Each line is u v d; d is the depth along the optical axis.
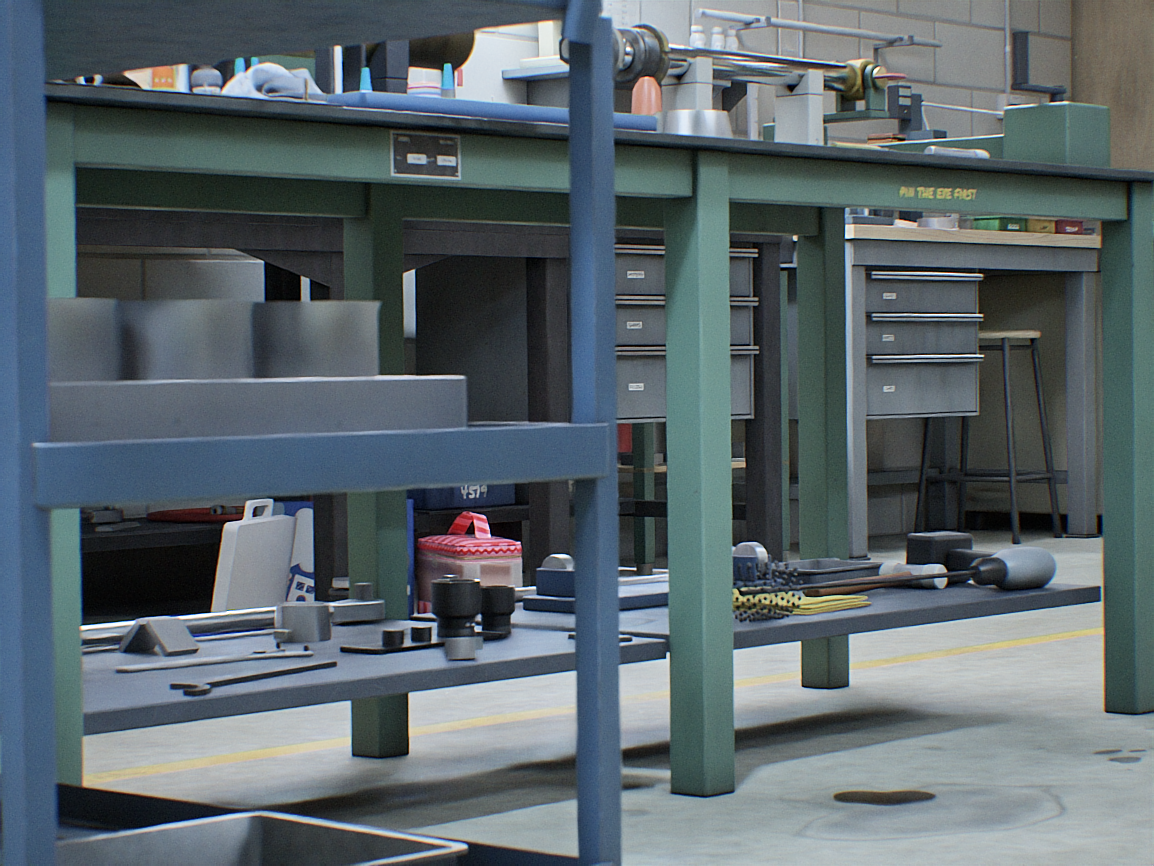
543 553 6.252
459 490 6.678
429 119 3.159
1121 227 4.339
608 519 2.125
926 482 8.491
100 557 6.551
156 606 6.522
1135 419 4.335
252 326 2.096
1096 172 4.188
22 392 1.725
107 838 2.173
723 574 3.599
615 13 7.856
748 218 4.577
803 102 4.397
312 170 3.084
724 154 3.592
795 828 3.340
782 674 4.961
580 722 2.132
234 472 1.847
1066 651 5.298
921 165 3.930
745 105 8.294
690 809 3.490
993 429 8.935
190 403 1.923
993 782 3.682
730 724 3.612
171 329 1.990
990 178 4.054
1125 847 3.185
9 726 1.736
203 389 1.932
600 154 2.114
